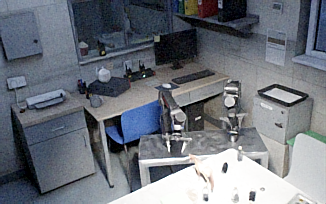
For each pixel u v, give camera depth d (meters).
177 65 3.792
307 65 2.700
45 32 3.081
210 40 3.689
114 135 3.160
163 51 3.623
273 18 2.894
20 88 3.135
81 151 3.170
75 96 3.296
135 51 3.628
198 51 3.930
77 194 3.149
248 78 3.365
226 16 3.002
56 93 3.086
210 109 4.068
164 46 3.606
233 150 2.283
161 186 2.007
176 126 1.927
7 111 3.144
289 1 2.713
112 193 3.125
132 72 3.697
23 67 3.085
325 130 2.784
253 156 2.357
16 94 3.080
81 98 3.243
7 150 3.270
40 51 3.022
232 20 3.050
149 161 2.354
